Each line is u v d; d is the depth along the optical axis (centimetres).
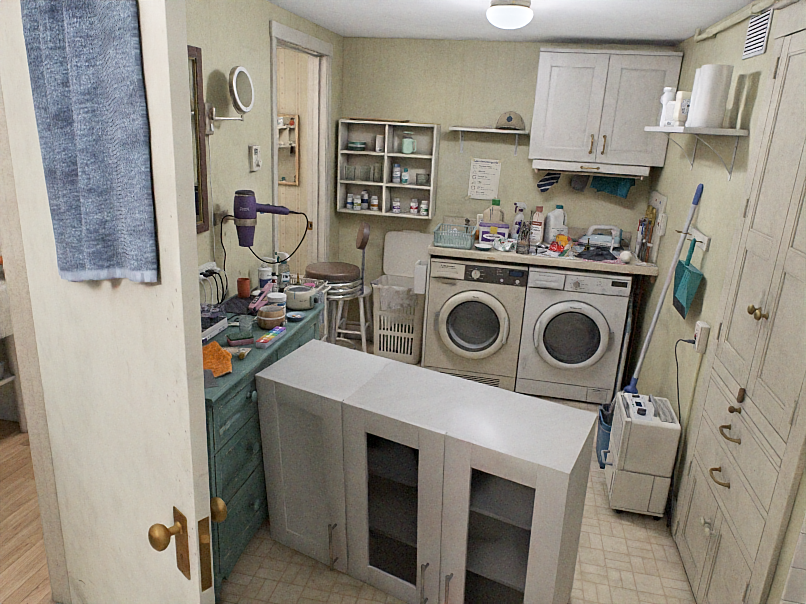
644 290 379.4
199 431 115.1
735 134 226.8
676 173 330.3
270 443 224.9
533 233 400.1
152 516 135.0
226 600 212.9
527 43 386.6
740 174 230.5
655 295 348.2
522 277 365.7
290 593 217.5
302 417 212.4
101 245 119.3
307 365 223.5
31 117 142.6
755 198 207.6
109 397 140.4
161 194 104.1
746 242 211.4
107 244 119.6
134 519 143.6
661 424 255.1
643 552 248.5
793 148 183.6
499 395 204.2
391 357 428.1
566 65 356.5
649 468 261.0
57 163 122.4
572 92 359.9
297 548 237.9
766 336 186.4
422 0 270.7
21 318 177.7
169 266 106.9
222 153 265.7
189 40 231.5
